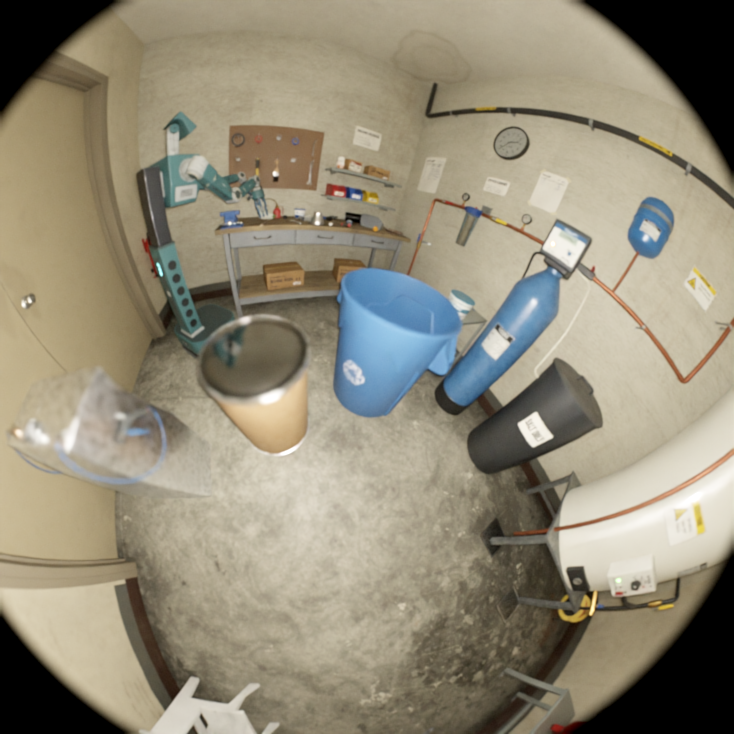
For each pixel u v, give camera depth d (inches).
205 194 41.27
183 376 44.86
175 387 41.93
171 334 54.02
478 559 25.68
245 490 31.39
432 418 52.05
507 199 32.50
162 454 18.15
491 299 48.63
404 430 48.12
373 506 34.23
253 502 30.22
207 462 31.48
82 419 6.75
